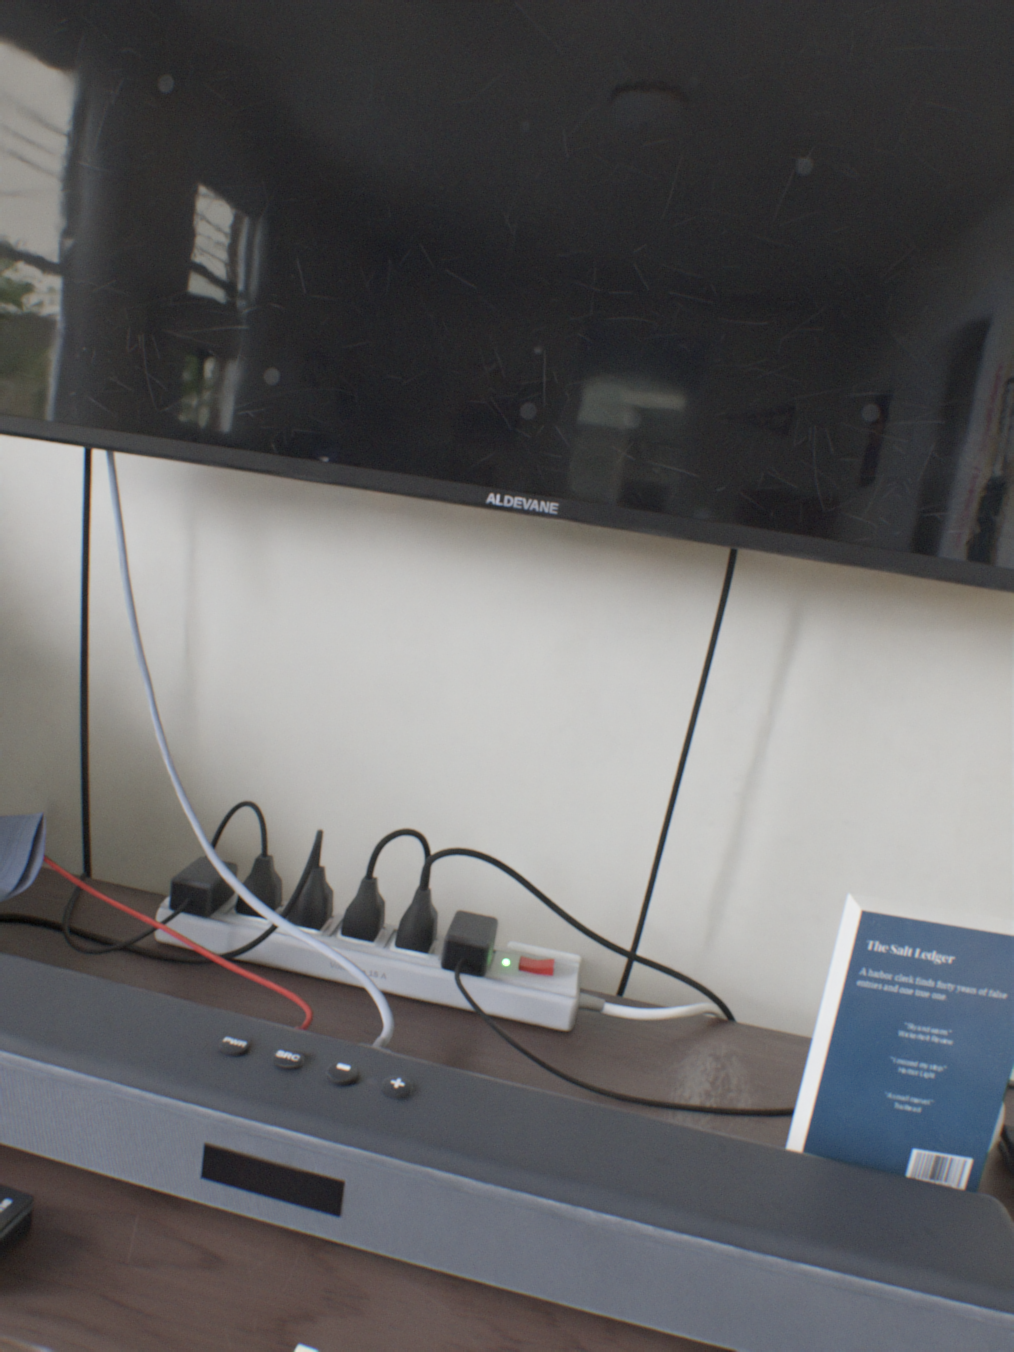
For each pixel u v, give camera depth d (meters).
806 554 0.627
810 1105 0.528
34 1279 0.387
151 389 0.680
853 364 0.603
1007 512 0.602
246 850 0.861
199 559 0.826
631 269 0.616
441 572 0.793
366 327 0.649
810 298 0.601
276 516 0.809
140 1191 0.446
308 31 0.625
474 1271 0.413
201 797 0.860
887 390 0.602
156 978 0.638
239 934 0.670
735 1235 0.398
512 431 0.644
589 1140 0.443
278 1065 0.460
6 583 0.859
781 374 0.611
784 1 0.577
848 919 0.520
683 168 0.601
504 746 0.807
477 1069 0.593
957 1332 0.378
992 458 0.599
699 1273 0.394
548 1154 0.428
